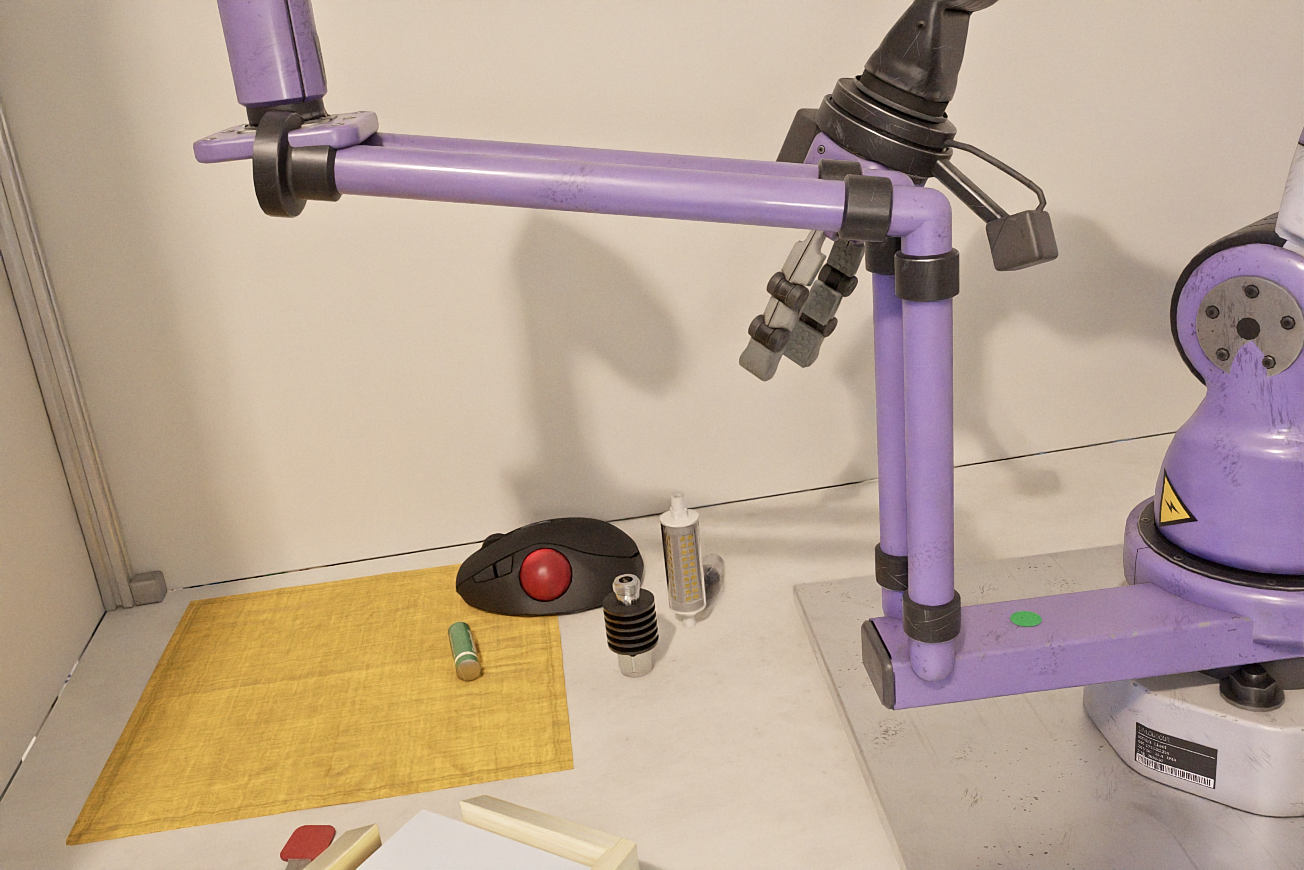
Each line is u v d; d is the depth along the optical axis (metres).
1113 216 0.868
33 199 0.746
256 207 0.770
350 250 0.788
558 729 0.638
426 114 0.767
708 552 0.821
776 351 0.611
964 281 0.866
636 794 0.581
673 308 0.838
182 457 0.817
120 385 0.794
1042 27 0.812
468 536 0.871
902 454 0.487
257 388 0.810
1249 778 0.499
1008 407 0.907
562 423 0.853
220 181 0.761
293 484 0.837
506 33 0.758
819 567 0.784
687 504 0.891
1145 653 0.490
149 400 0.800
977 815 0.521
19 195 0.728
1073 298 0.885
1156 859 0.485
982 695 0.492
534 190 0.413
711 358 0.855
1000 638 0.493
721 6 0.774
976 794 0.534
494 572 0.760
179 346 0.792
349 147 0.417
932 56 0.538
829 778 0.578
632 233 0.815
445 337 0.819
